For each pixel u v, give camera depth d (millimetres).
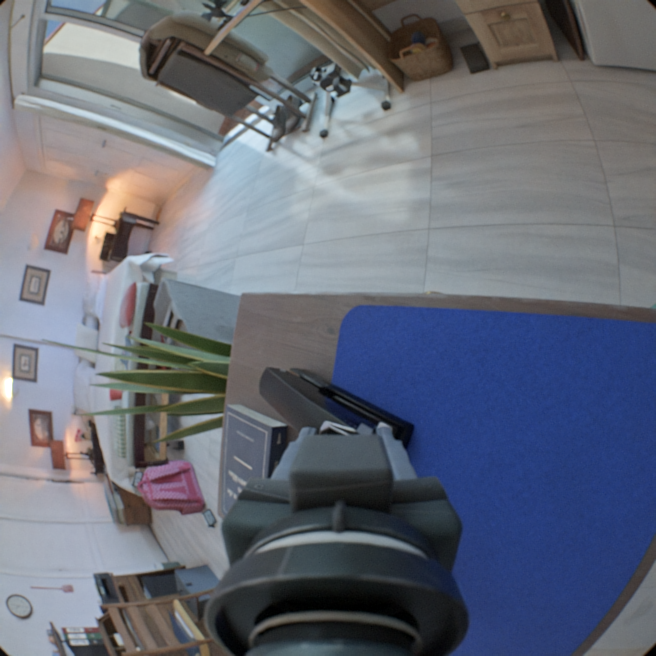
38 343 2707
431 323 247
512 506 170
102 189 3152
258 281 1527
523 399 184
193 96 1216
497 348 205
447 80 893
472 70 792
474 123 814
